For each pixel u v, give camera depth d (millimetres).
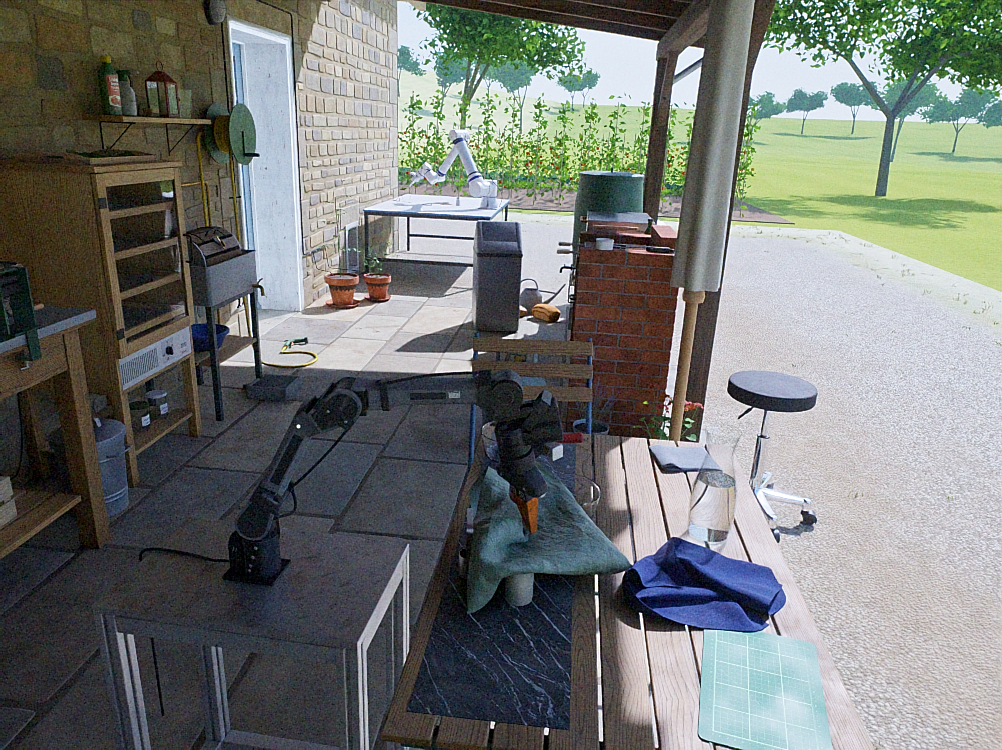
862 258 10199
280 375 4233
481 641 1162
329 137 6356
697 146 2189
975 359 5485
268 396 4038
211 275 3497
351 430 3702
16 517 2368
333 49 6312
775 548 1469
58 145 3077
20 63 2835
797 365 5132
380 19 7647
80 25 3152
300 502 2979
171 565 1341
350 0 6656
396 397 1198
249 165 5607
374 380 1223
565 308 6490
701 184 2196
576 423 3537
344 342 5182
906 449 3786
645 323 3562
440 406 4075
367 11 7182
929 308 7178
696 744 984
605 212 5068
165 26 3780
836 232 13129
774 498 2988
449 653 1132
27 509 2418
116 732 1315
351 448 3496
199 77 4162
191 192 4170
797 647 1179
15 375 2141
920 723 1981
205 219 4262
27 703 1912
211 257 3597
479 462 1788
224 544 1415
